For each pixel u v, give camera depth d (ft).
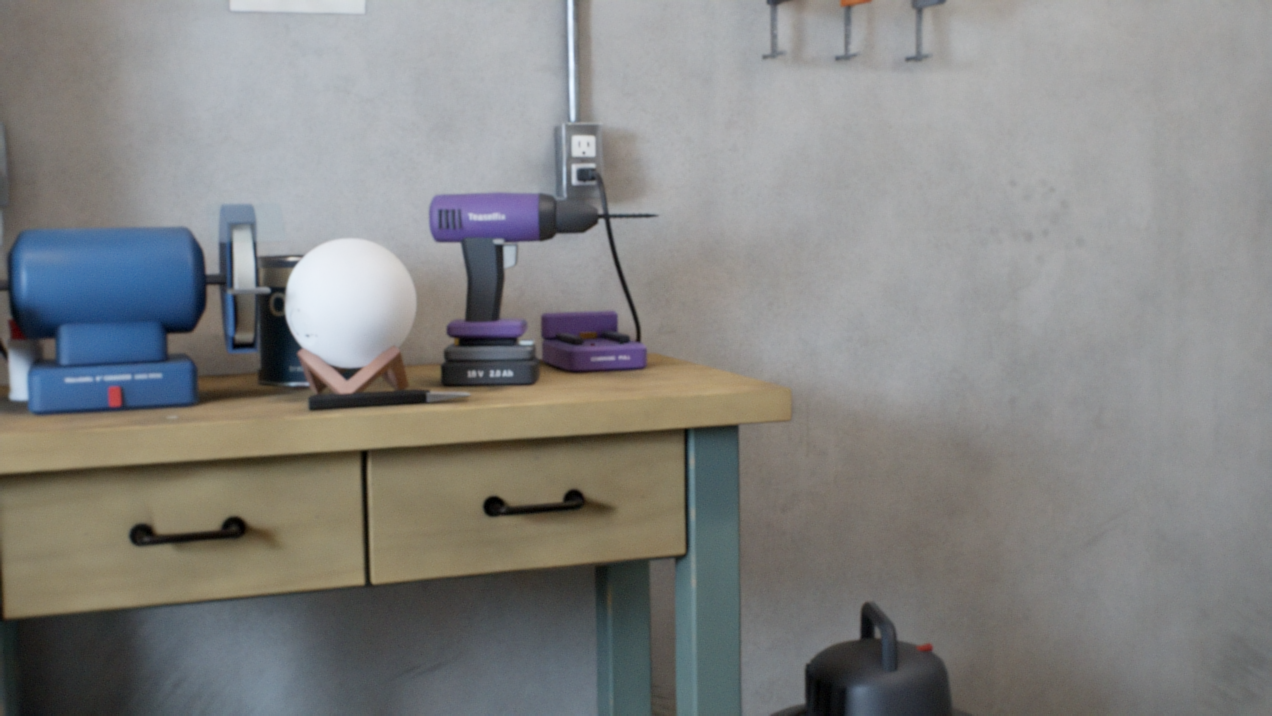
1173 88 8.451
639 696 7.306
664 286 7.572
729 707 6.278
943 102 7.992
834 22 7.751
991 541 8.313
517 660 7.485
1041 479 8.384
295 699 7.145
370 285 5.767
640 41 7.425
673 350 7.616
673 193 7.546
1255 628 8.953
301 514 5.670
